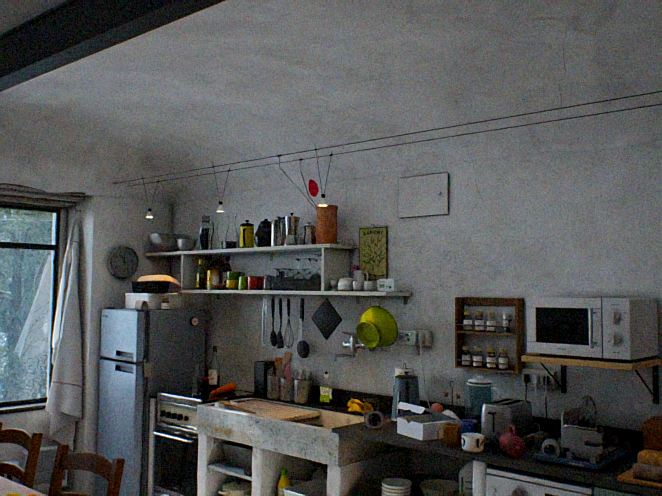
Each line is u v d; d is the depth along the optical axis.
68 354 5.045
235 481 4.398
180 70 3.721
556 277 3.379
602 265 3.230
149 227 5.461
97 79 3.953
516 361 3.414
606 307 2.854
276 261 4.742
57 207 5.385
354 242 4.275
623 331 2.803
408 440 3.241
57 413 5.000
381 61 3.422
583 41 2.945
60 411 5.004
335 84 3.700
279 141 4.481
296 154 4.519
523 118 3.462
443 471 3.754
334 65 3.516
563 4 2.729
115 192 5.246
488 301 3.612
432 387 3.830
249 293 4.547
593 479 2.609
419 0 2.793
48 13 2.247
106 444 4.906
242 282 4.628
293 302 4.608
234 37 3.194
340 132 4.169
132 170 5.241
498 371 3.477
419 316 3.915
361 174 4.262
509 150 3.585
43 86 3.950
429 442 3.202
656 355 3.048
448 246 3.809
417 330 3.877
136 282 4.958
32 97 4.194
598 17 2.786
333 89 3.774
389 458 3.798
